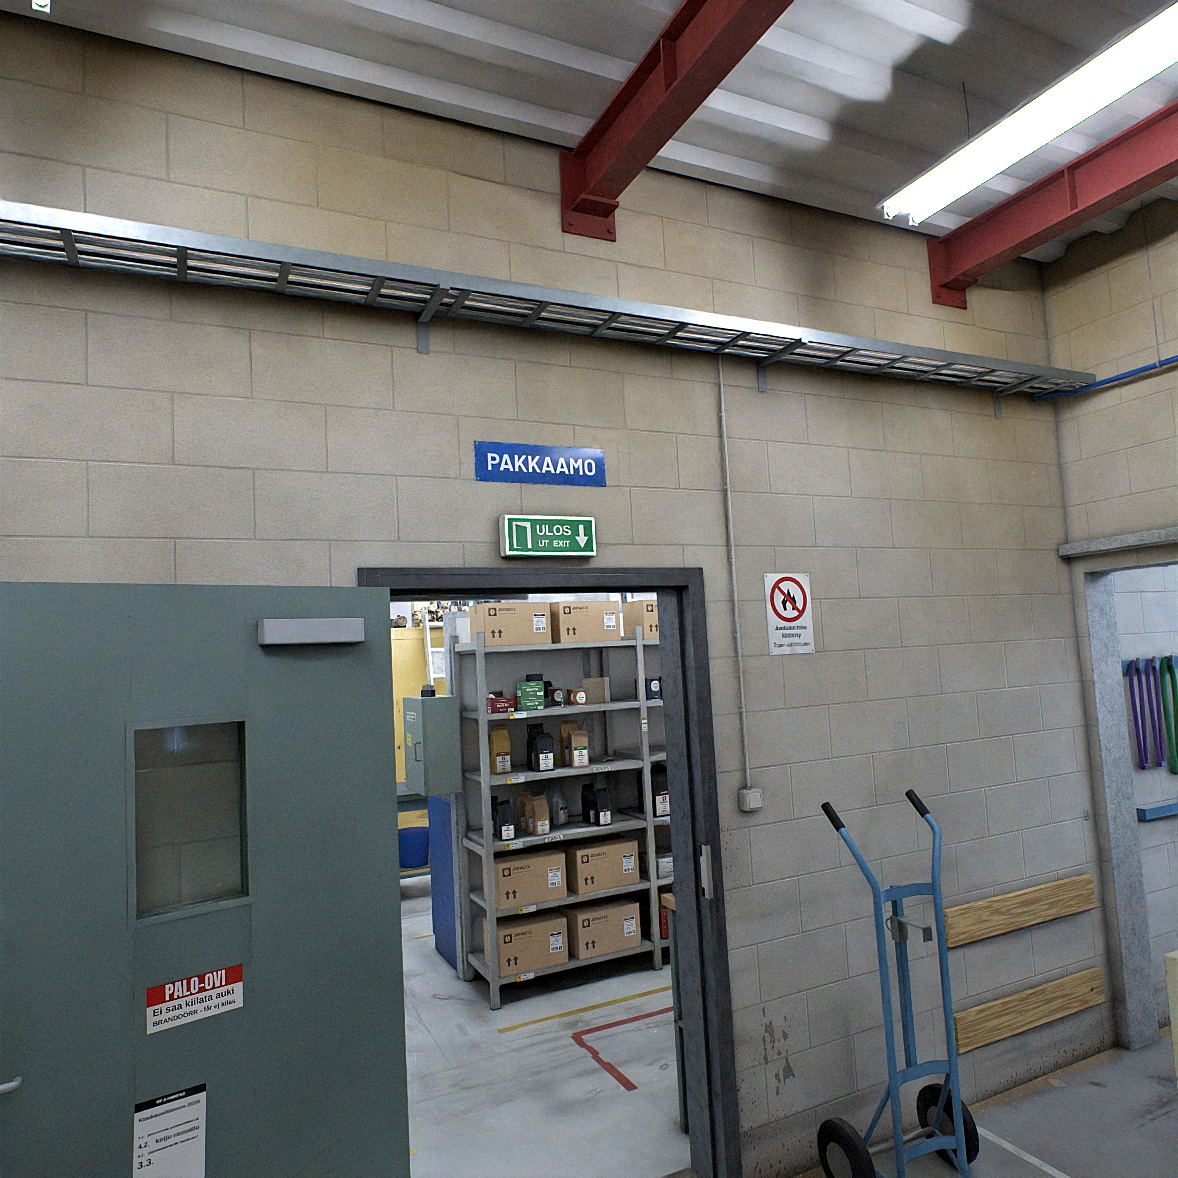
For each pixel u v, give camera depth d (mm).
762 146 2949
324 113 2504
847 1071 3011
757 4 1989
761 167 3059
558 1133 3213
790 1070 2905
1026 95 2748
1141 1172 2796
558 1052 3878
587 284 2846
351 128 2536
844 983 3042
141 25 2199
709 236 3094
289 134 2452
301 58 2367
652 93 2464
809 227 3316
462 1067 3783
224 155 2367
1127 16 2419
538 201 2794
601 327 2732
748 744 2957
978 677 3493
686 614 2912
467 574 2553
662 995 4464
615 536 2802
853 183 3216
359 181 2531
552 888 4614
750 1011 2858
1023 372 3445
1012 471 3708
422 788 4709
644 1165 2982
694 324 2779
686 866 2937
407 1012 4422
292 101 2465
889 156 2983
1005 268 3819
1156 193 3325
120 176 2244
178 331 2271
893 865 3196
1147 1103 3201
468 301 2650
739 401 3082
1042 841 3569
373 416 2483
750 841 2922
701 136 2873
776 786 2993
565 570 2696
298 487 2370
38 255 2115
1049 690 3679
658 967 4832
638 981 4674
